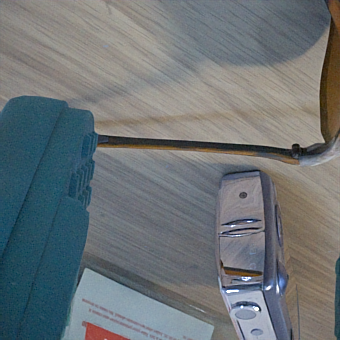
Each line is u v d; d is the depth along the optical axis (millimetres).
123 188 295
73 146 76
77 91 255
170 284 351
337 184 285
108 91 254
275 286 248
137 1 223
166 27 230
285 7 221
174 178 288
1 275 57
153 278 348
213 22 227
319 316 367
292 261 329
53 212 65
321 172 280
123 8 226
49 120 79
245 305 251
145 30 232
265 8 222
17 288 56
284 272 253
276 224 268
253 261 251
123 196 300
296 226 308
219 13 225
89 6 226
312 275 337
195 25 229
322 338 386
